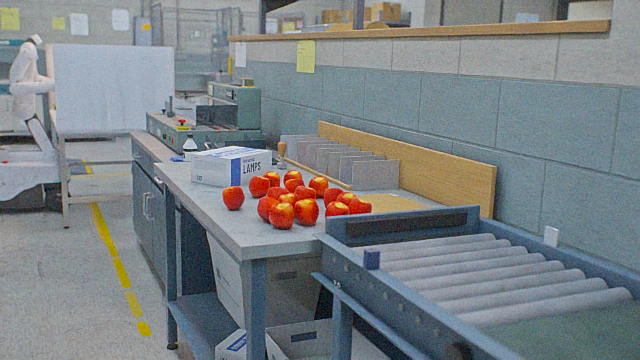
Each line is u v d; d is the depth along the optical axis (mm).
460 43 1913
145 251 3961
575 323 1102
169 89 4462
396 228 1600
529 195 1680
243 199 1820
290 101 3211
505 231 1627
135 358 2590
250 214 1786
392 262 1409
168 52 4413
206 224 1786
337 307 1426
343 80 2649
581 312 1153
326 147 2508
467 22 8280
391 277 1248
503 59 1743
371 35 2385
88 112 4285
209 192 2047
